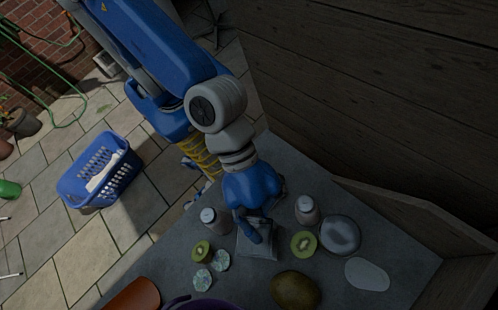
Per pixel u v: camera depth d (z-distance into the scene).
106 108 2.431
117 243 1.656
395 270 0.462
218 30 2.520
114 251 1.634
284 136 0.944
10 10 2.158
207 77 0.328
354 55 0.386
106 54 2.820
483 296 0.299
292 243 0.504
